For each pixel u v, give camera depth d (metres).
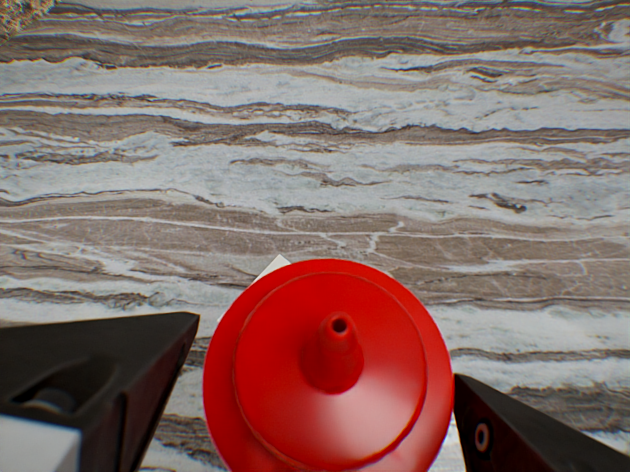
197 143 0.385
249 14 0.442
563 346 0.298
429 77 0.395
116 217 0.362
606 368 0.291
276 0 0.447
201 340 0.317
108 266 0.345
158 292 0.334
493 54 0.400
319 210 0.351
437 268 0.326
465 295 0.317
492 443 0.093
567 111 0.371
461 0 0.429
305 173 0.366
